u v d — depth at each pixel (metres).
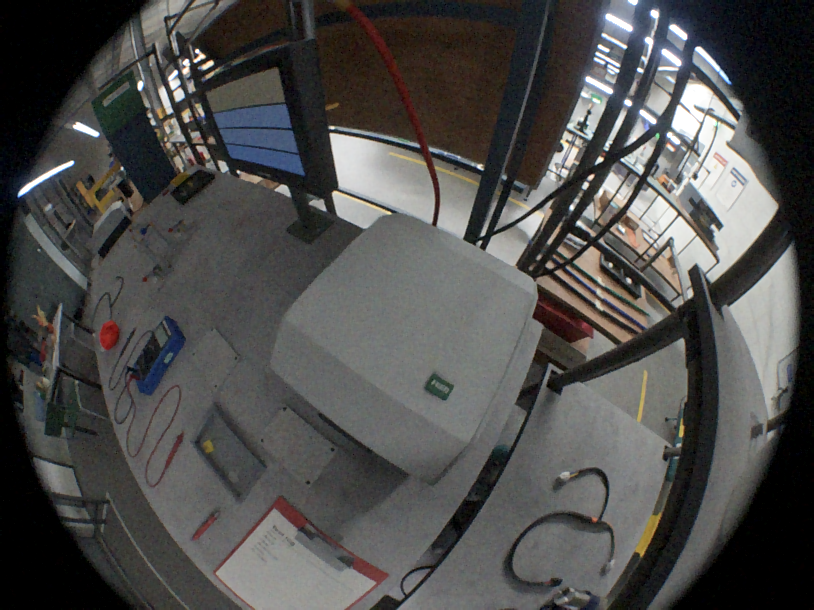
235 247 0.530
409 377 0.209
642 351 0.194
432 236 0.295
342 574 0.226
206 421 0.320
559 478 0.305
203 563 0.178
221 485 0.281
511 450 0.349
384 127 0.988
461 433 0.186
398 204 1.933
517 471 0.322
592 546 0.219
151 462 0.264
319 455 0.326
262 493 0.288
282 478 0.306
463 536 0.272
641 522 0.210
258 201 0.620
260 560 0.217
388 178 2.129
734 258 0.660
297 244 0.529
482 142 0.775
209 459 0.295
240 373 0.384
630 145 0.087
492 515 0.288
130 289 0.471
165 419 0.319
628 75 0.106
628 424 0.339
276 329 0.429
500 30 0.261
